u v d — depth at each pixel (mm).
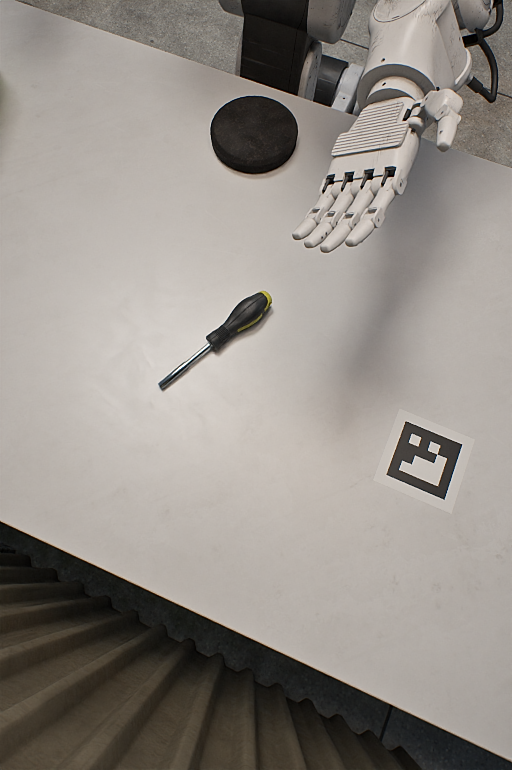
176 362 731
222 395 716
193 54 1946
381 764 1077
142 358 732
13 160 833
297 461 689
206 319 751
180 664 1049
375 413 710
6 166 830
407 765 1163
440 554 655
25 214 803
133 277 771
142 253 783
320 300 761
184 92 878
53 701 570
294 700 1303
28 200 811
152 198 813
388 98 517
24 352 734
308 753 908
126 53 903
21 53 901
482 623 631
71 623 1005
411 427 704
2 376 723
